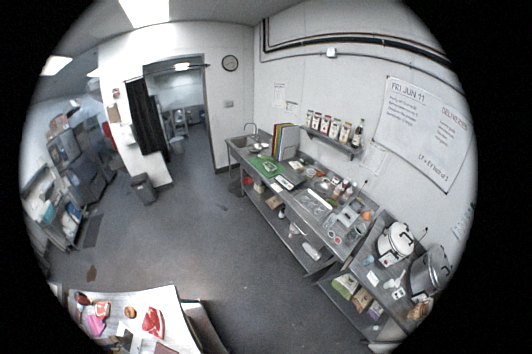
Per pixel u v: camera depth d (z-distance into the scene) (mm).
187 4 610
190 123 6481
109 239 1272
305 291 1024
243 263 1387
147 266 1153
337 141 1033
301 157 1730
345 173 1195
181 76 5013
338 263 1052
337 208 1002
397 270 368
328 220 833
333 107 1092
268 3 753
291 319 761
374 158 849
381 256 489
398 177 646
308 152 1625
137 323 222
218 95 2040
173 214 1965
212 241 1630
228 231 1777
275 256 1454
